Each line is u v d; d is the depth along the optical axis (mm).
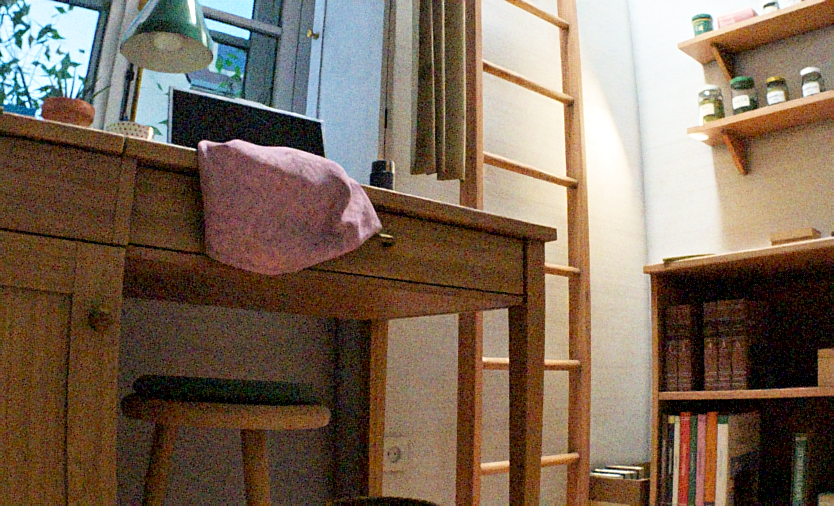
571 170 2028
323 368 1738
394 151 1740
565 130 2064
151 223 810
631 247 2348
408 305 1246
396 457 1622
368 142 1666
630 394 2247
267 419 876
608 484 1920
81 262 732
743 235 2118
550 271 1880
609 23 2472
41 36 4308
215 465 1517
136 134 994
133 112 1207
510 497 1172
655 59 2466
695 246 2258
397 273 1040
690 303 2035
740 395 1668
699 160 2281
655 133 2438
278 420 886
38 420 679
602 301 2203
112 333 745
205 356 1543
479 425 1620
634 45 2549
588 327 1923
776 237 1896
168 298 1241
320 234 918
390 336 1660
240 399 882
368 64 1722
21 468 657
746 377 1695
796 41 2011
